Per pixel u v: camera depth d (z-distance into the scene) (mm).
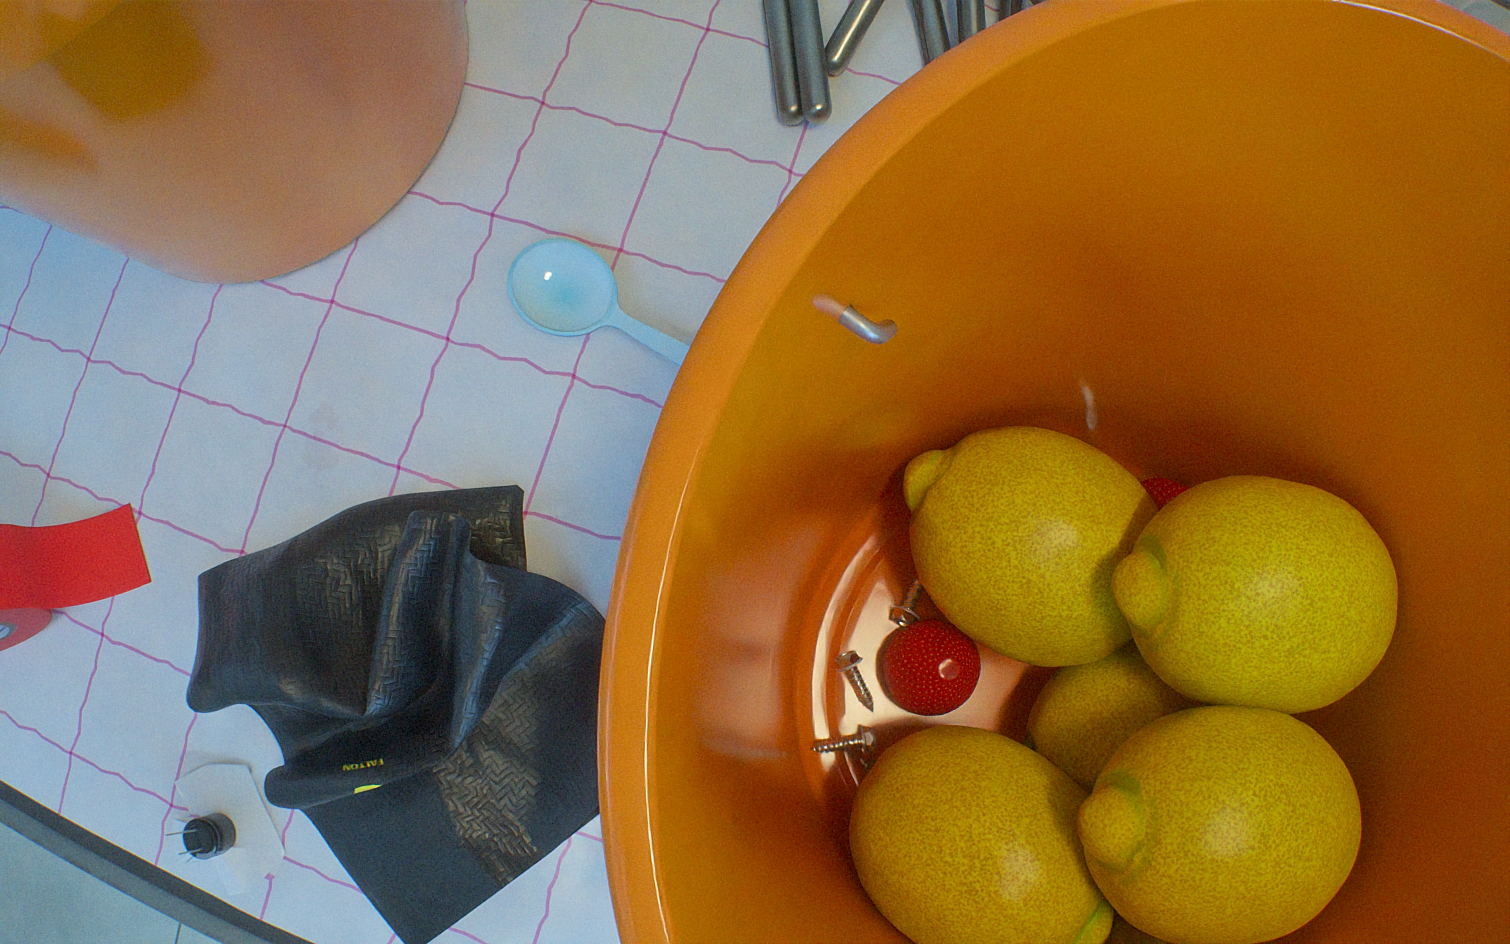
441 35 390
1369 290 261
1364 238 244
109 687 424
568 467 438
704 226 450
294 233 402
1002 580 352
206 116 287
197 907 417
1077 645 361
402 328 445
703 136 456
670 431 159
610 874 152
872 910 360
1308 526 301
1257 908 284
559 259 443
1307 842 282
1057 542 347
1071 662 371
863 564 431
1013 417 399
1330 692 310
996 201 219
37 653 426
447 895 406
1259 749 291
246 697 376
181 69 258
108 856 415
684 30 463
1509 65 171
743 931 200
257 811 415
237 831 410
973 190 206
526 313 436
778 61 449
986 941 327
